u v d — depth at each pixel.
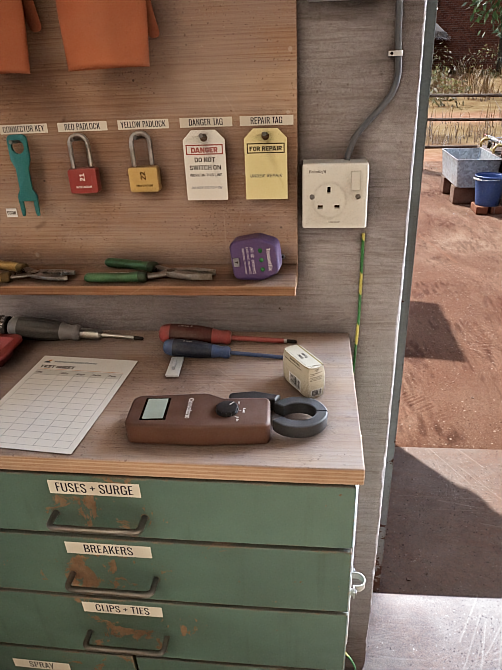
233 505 0.607
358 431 0.620
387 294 0.813
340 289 0.817
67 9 0.599
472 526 1.628
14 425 0.652
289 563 0.641
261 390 0.704
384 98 0.691
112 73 0.690
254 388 0.709
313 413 0.632
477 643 1.297
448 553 1.542
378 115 0.701
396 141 0.713
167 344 0.780
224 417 0.606
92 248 0.803
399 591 1.439
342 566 0.634
